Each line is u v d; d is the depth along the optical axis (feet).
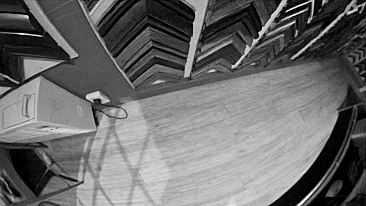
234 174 2.083
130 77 1.555
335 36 1.610
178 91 2.773
